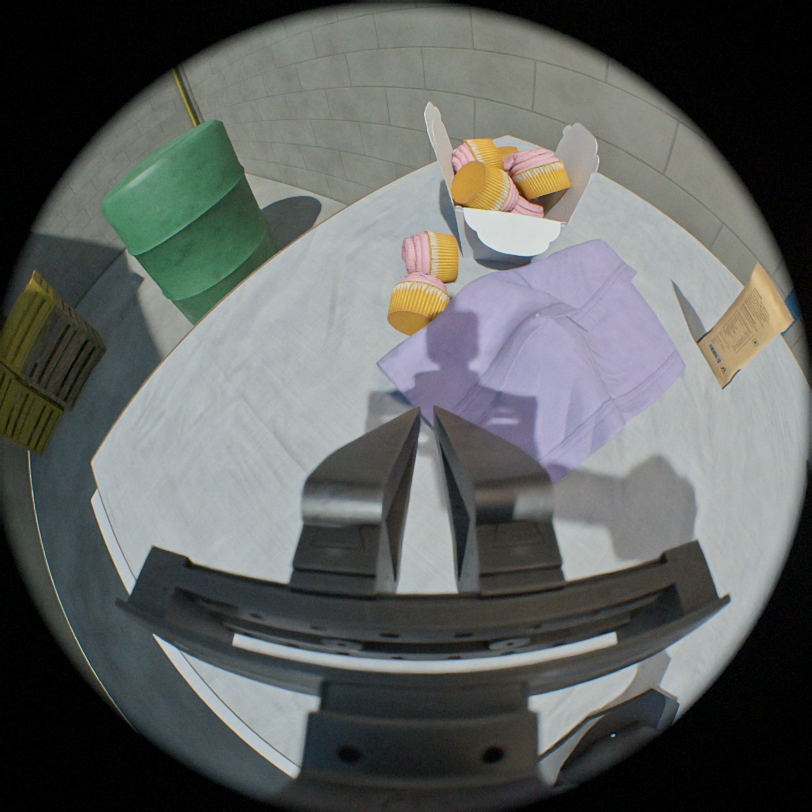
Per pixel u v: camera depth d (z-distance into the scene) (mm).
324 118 1075
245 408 321
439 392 298
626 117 363
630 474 257
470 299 289
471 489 73
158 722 614
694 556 51
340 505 72
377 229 408
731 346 227
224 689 206
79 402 1360
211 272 1021
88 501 1096
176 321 1440
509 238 275
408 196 437
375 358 327
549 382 251
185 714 676
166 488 295
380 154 1120
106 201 550
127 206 592
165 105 1164
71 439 1262
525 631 56
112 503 293
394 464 85
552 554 62
